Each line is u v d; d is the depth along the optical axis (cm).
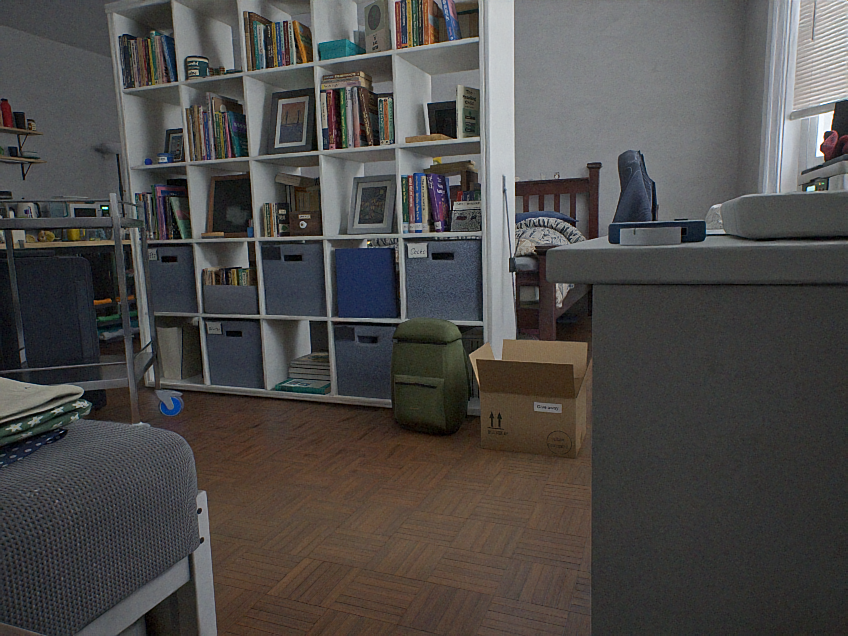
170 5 276.0
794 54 332.3
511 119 255.6
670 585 41.9
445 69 261.1
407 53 235.9
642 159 233.1
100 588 77.9
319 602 126.3
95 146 657.1
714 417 39.4
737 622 40.7
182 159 292.3
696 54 468.0
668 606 42.2
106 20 557.9
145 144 301.4
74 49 632.8
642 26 478.9
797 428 37.7
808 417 37.4
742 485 39.3
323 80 250.5
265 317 276.2
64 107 623.5
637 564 42.6
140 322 304.3
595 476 42.8
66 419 86.4
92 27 575.6
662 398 40.4
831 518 37.7
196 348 315.5
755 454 38.8
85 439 88.4
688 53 469.9
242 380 288.7
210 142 274.8
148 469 85.2
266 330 279.7
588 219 514.1
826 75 314.4
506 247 253.6
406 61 245.8
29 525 69.6
